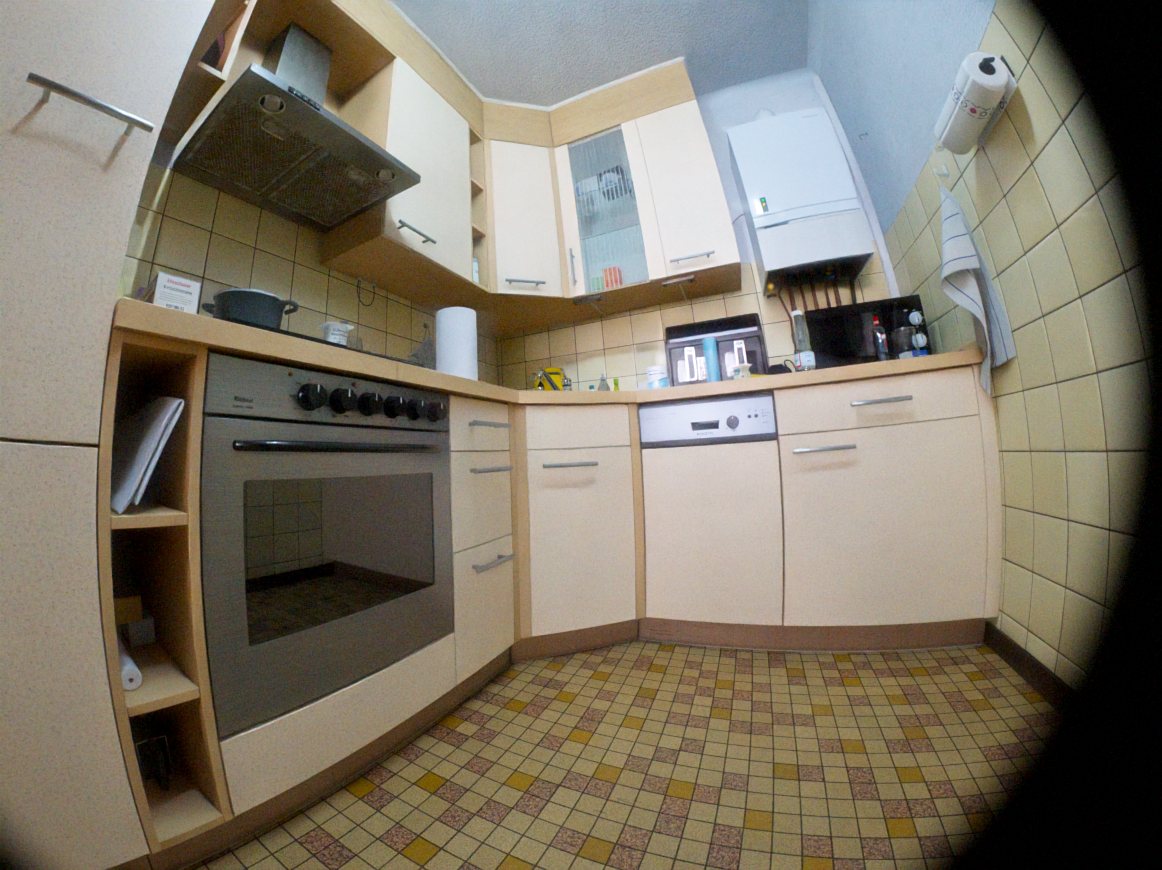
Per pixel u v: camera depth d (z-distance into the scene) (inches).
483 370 93.54
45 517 14.12
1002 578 26.78
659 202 67.30
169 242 40.66
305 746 22.70
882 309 45.48
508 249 74.58
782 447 44.60
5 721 10.08
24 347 14.12
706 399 51.40
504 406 50.39
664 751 28.74
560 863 18.48
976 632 28.40
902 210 45.98
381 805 24.19
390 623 31.13
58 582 14.01
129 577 28.04
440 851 19.92
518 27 62.46
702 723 31.69
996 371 29.44
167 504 22.51
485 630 41.67
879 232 55.65
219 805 17.09
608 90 75.07
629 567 51.68
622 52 66.71
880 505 37.05
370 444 29.27
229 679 19.94
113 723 14.15
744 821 18.95
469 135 73.60
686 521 49.98
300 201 50.70
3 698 10.40
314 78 50.93
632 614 50.63
